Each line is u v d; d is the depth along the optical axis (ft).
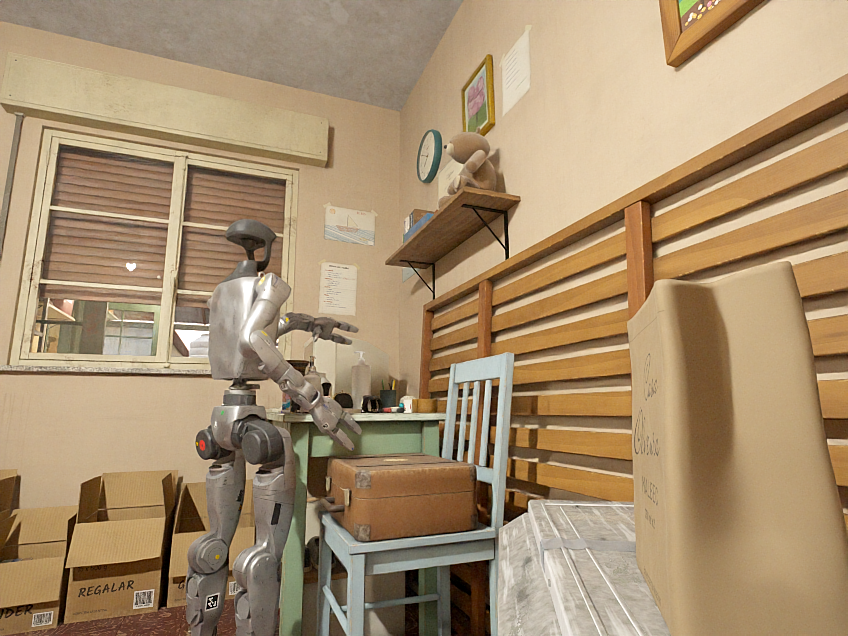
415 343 8.402
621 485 3.614
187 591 4.492
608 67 4.285
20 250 7.281
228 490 4.657
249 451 4.204
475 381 5.040
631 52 4.036
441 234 6.511
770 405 1.177
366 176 9.571
